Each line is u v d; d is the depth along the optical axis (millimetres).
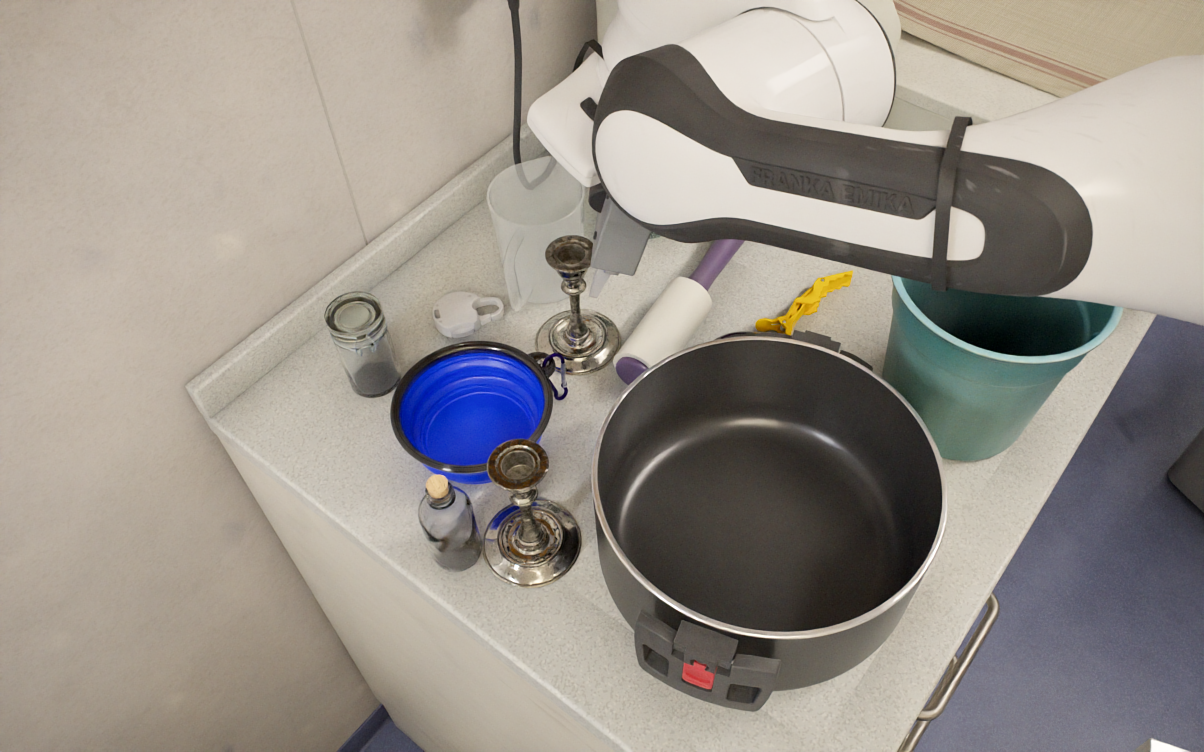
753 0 530
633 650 711
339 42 778
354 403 853
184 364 812
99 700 933
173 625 967
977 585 737
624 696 691
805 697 688
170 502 879
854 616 708
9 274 650
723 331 895
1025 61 961
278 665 1161
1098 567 1612
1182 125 368
